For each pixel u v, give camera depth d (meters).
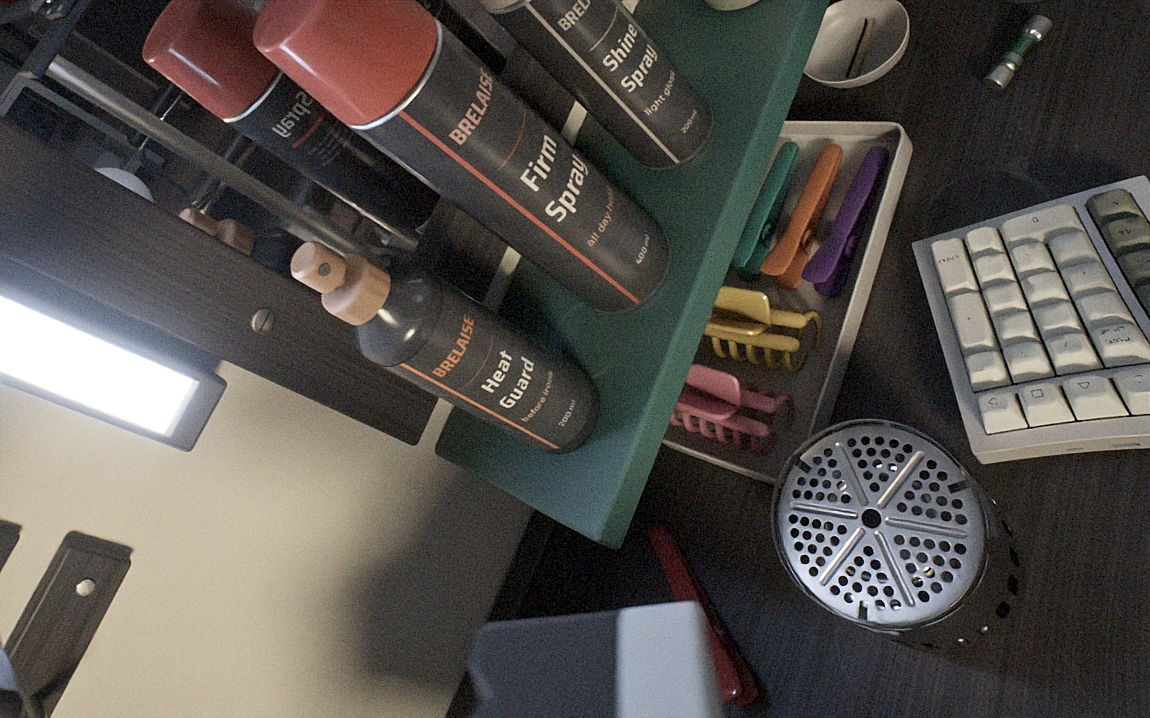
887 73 0.589
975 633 0.376
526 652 0.051
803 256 0.552
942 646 0.385
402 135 0.327
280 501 0.413
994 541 0.369
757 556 0.482
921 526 0.373
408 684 0.477
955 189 0.514
